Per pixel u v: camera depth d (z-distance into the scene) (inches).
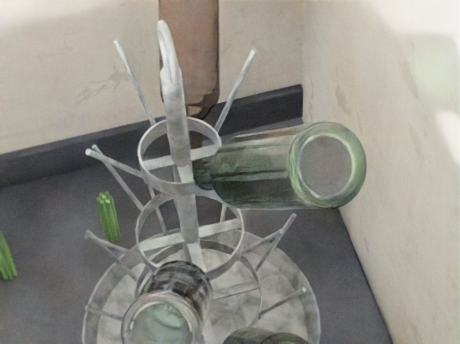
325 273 63.96
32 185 68.37
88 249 65.49
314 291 63.30
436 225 49.04
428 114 46.43
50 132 66.37
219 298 58.96
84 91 64.31
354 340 61.41
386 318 62.39
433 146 46.79
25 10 58.16
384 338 61.42
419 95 47.00
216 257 64.76
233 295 63.24
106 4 59.35
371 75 53.49
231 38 64.11
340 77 59.50
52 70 62.23
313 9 61.86
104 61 62.77
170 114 45.66
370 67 53.33
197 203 67.14
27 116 64.70
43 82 62.80
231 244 65.19
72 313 63.03
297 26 64.83
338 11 56.70
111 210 63.08
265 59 66.38
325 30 60.30
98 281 64.19
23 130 65.58
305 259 64.56
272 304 62.81
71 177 68.62
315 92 66.29
